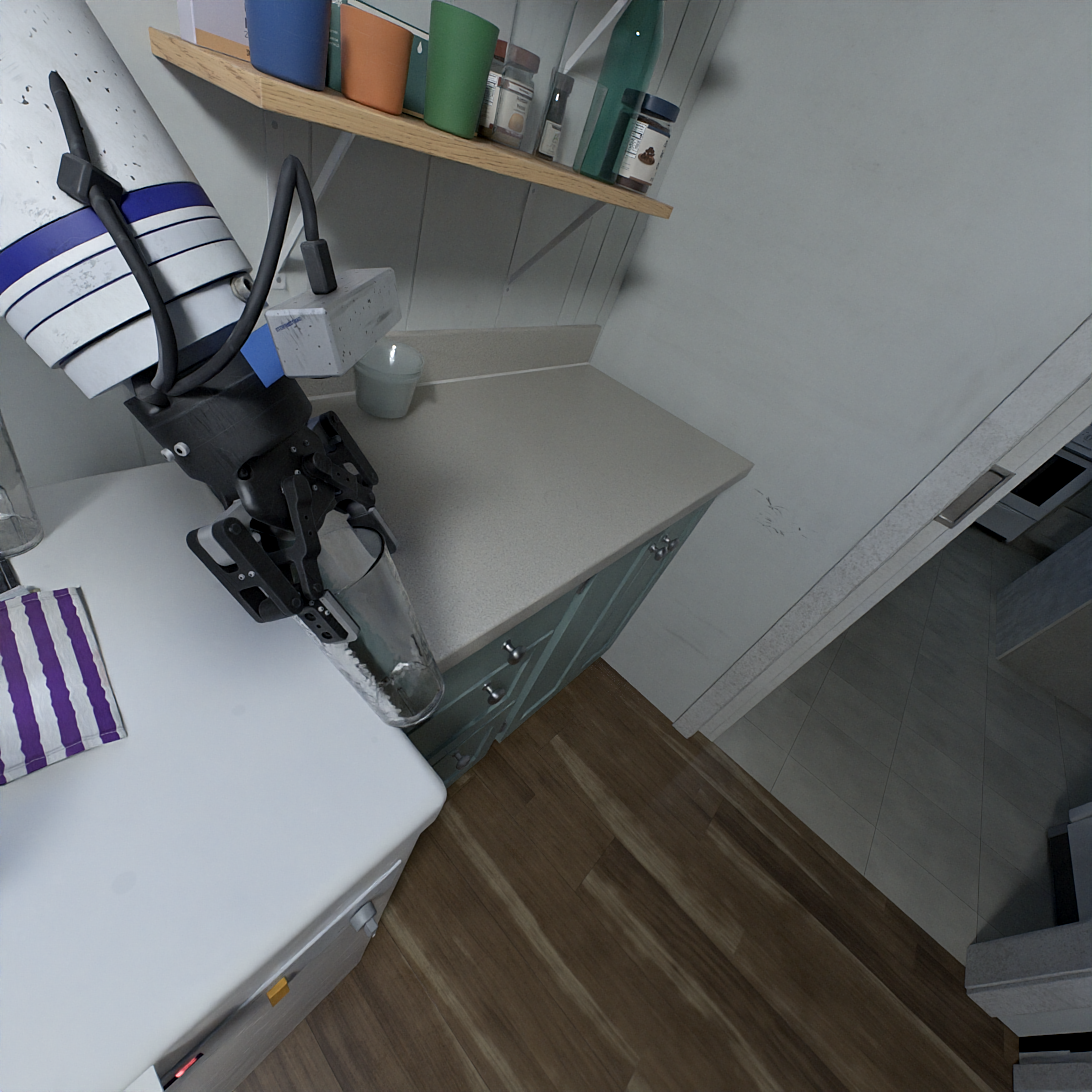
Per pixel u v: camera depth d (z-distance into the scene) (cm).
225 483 24.0
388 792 41.2
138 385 20.9
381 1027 92.0
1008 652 245.4
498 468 81.0
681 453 106.8
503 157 55.4
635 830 133.0
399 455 75.8
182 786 37.4
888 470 101.1
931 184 83.9
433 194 75.3
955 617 269.5
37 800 34.4
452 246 83.5
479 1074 91.1
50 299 17.9
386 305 23.4
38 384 56.6
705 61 97.3
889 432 99.0
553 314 114.0
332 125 42.1
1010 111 75.8
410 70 56.7
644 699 167.1
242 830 36.4
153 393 20.9
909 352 92.9
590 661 149.4
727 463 109.8
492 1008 98.3
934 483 95.6
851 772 168.6
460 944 104.4
